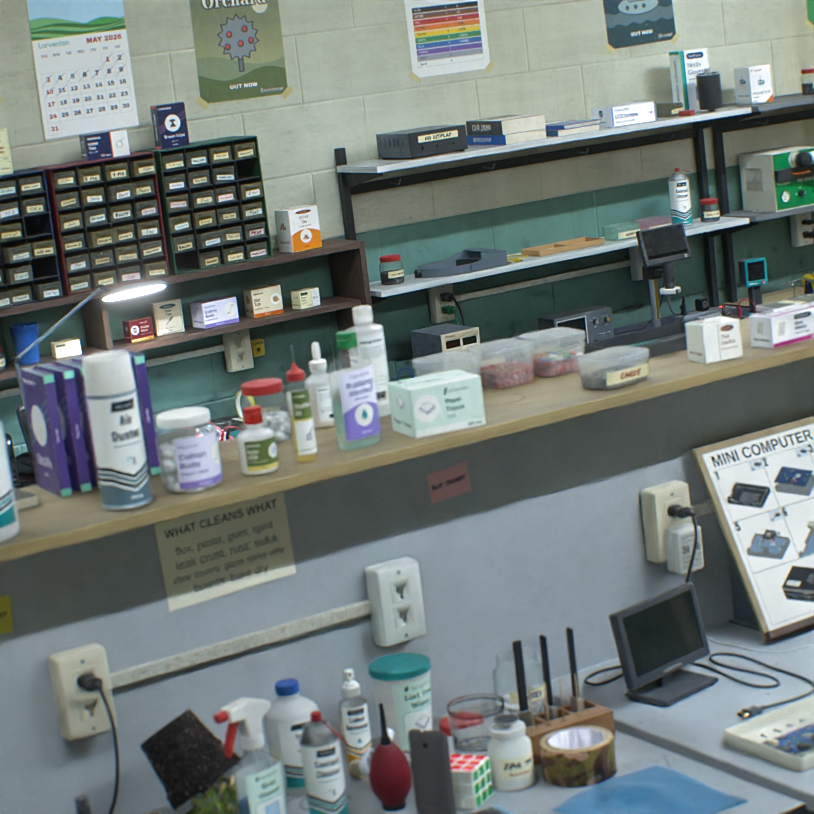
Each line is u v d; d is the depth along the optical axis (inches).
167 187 212.05
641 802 101.21
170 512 101.49
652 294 240.65
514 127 229.90
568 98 245.06
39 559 103.32
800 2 263.17
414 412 110.08
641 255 235.88
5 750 103.48
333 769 102.51
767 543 124.64
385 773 103.36
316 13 225.48
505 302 243.60
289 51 224.26
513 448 118.30
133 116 215.11
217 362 224.09
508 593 119.33
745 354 123.08
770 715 109.30
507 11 238.95
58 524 100.31
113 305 216.67
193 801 104.39
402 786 103.65
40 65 208.83
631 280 253.38
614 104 243.37
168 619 107.65
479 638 118.60
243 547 109.47
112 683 105.78
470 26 236.35
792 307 126.14
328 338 231.23
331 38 226.88
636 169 251.81
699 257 258.82
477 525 117.58
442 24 234.34
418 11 232.43
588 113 246.90
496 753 105.01
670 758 106.88
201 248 214.13
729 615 128.84
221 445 114.59
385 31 230.46
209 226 214.32
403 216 234.62
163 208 212.08
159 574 107.07
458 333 226.86
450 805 101.84
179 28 216.88
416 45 232.76
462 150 228.09
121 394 100.58
